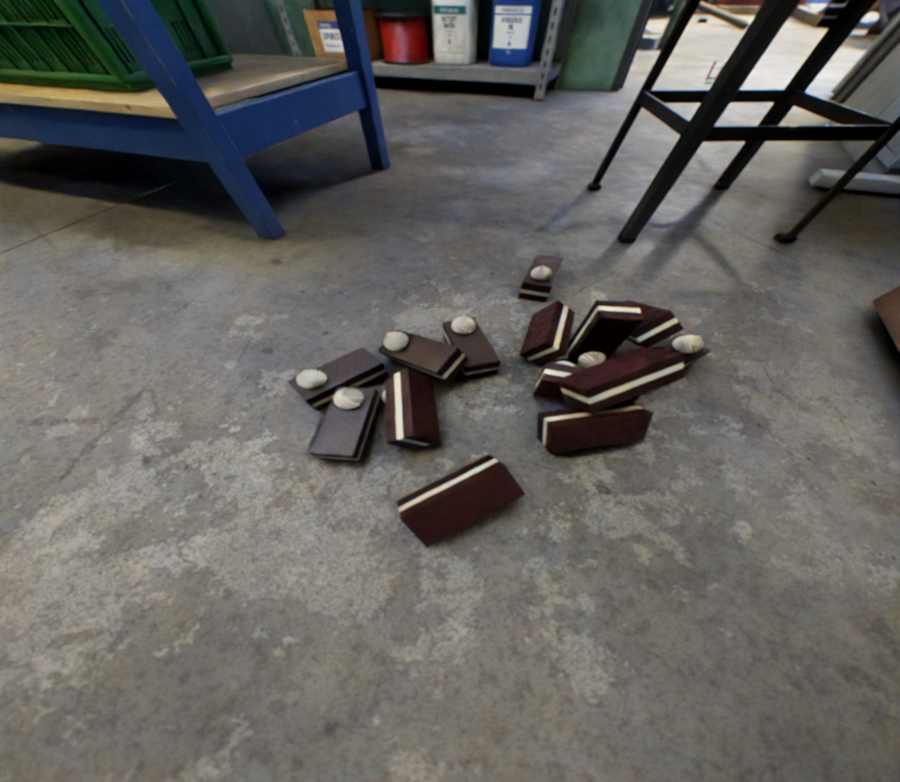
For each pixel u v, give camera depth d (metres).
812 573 0.301
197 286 0.586
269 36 1.650
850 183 0.788
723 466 0.367
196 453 0.382
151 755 0.234
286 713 0.247
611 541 0.320
